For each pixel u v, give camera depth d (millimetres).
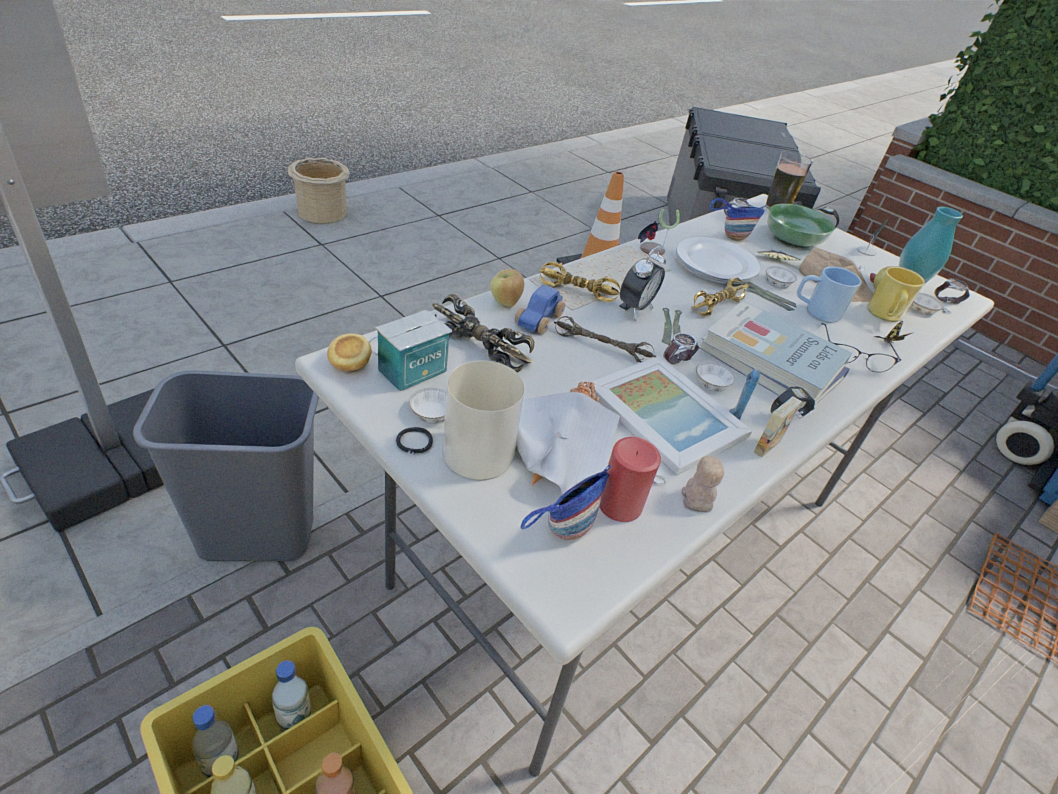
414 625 1594
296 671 1343
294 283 2608
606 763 1417
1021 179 2875
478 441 935
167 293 2447
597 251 2870
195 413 1569
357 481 1902
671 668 1599
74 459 1725
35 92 1300
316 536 1744
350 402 1077
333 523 1782
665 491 1023
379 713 1433
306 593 1619
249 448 1361
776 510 2039
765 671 1630
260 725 1350
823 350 1288
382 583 1666
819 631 1735
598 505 919
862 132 5215
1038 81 2726
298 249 2805
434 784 1345
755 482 1065
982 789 1493
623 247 1614
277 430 1626
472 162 3751
